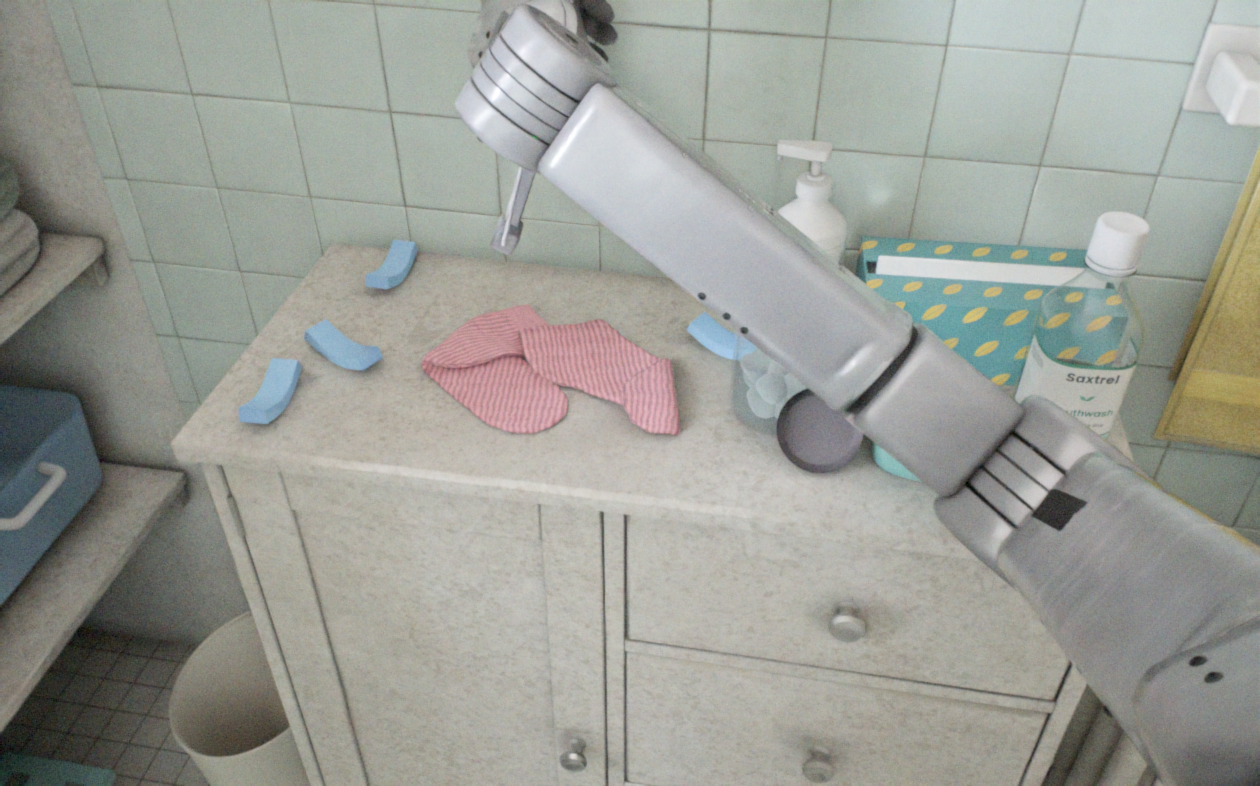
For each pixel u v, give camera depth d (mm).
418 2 1000
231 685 1478
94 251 1224
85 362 1376
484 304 1065
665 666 991
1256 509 1213
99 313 1319
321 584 1006
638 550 898
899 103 985
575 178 651
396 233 1166
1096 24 915
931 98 978
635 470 869
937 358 655
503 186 1107
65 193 1212
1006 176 1013
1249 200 931
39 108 1147
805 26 955
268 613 1042
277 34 1043
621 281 1106
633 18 976
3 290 1128
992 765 1003
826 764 1008
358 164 1119
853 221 1067
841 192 1050
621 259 1139
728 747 1055
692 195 644
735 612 927
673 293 1089
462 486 864
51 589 1293
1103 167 993
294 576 995
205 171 1156
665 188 645
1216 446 1064
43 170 1197
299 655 1075
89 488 1385
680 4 961
